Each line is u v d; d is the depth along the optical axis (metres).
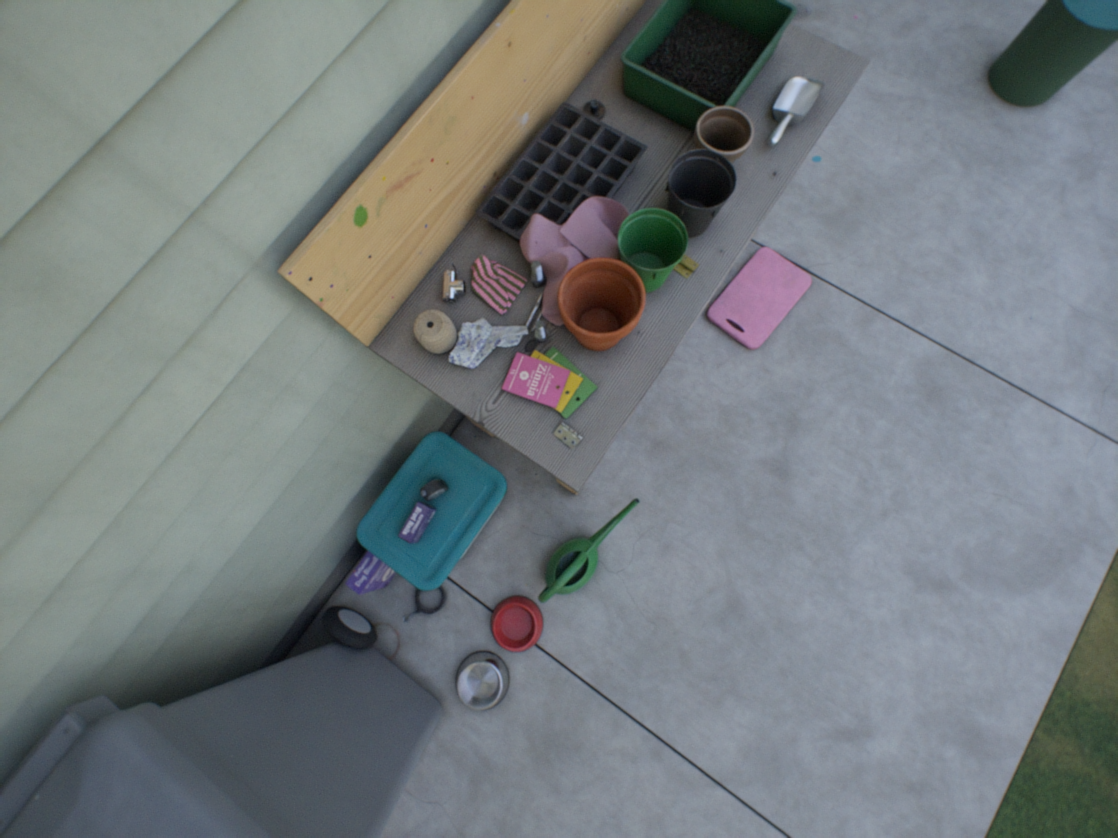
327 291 0.785
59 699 0.867
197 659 1.197
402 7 0.674
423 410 1.512
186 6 0.471
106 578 0.799
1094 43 1.737
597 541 1.519
